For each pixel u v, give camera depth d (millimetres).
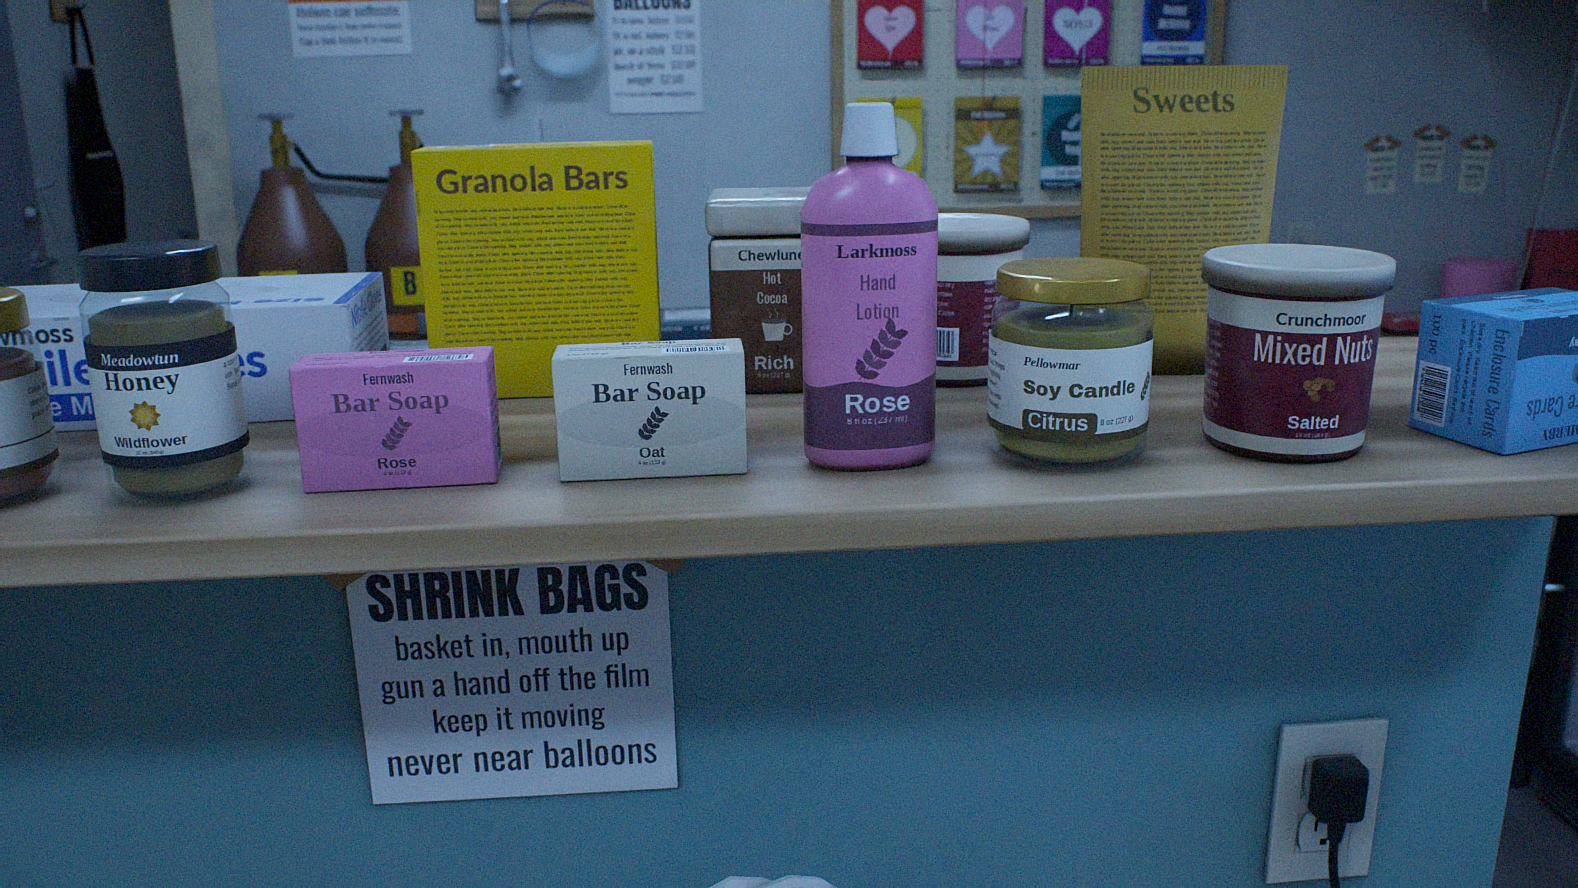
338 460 612
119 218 4819
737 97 2956
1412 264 3208
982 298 778
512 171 749
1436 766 821
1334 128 3095
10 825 746
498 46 2880
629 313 779
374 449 612
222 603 720
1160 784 806
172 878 765
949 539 593
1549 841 2558
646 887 794
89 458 679
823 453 632
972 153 2986
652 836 784
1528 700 2642
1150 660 780
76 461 674
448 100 2902
